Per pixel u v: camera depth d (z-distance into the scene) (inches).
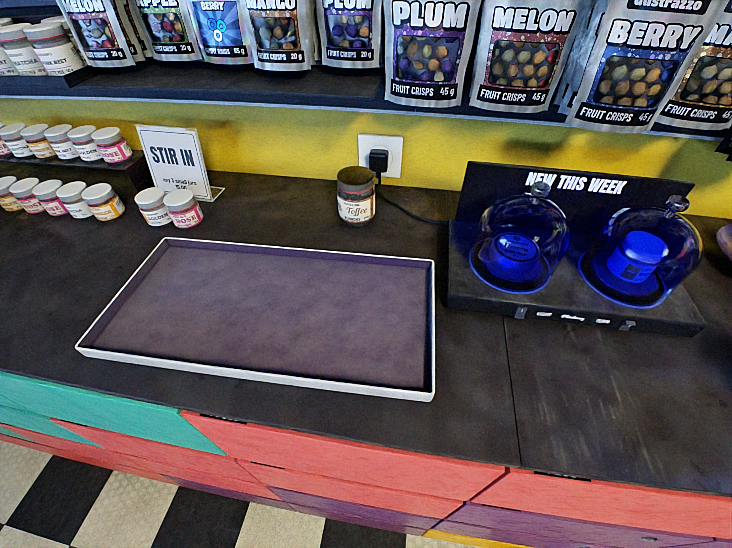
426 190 26.08
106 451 30.94
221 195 25.64
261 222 23.28
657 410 14.11
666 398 14.47
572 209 19.09
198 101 23.39
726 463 12.56
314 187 26.37
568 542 26.33
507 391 14.80
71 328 17.07
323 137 24.70
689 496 13.21
